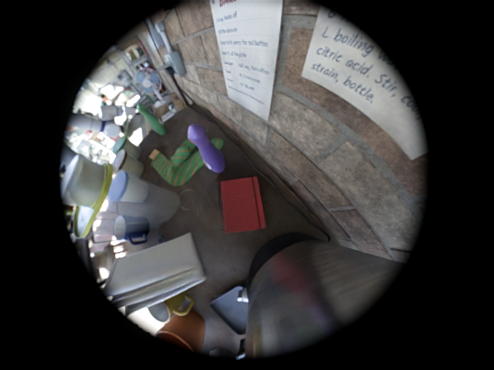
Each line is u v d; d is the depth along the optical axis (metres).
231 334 0.133
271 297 0.071
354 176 0.111
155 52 0.487
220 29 0.096
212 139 0.368
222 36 0.106
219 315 0.154
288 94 0.127
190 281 0.135
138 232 0.215
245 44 0.099
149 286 0.110
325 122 0.108
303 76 0.087
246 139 0.356
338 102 0.079
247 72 0.141
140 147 0.409
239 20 0.071
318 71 0.071
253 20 0.064
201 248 0.240
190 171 0.324
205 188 0.305
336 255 0.080
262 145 0.300
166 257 0.170
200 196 0.297
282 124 0.177
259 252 0.211
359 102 0.060
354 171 0.108
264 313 0.058
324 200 0.206
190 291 0.190
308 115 0.123
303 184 0.248
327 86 0.075
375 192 0.090
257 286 0.107
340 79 0.061
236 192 0.282
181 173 0.320
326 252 0.094
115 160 0.255
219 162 0.266
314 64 0.068
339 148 0.112
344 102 0.074
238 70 0.150
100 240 0.947
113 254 0.547
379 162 0.074
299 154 0.193
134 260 0.141
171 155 0.365
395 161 0.056
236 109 0.269
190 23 0.113
